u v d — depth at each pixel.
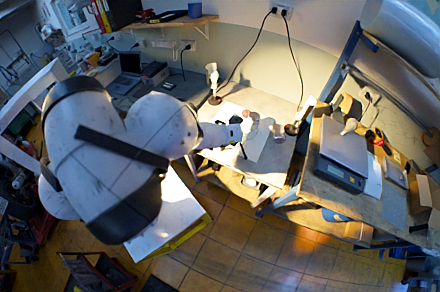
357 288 0.868
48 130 0.092
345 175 0.533
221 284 1.048
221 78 1.117
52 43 1.490
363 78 0.465
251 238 1.255
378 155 0.642
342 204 0.522
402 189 0.529
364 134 0.711
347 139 0.596
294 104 0.997
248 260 1.158
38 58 1.348
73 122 0.101
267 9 0.553
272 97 1.020
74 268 0.487
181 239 1.062
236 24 0.702
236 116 0.571
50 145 0.092
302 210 1.131
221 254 1.185
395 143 0.692
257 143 0.833
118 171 0.126
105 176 0.115
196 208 0.686
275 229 1.288
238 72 1.010
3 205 0.454
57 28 1.066
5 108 0.419
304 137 1.218
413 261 0.729
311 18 0.488
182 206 0.688
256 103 0.983
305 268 1.085
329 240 1.197
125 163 0.135
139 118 0.168
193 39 0.900
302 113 0.754
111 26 0.652
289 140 0.849
